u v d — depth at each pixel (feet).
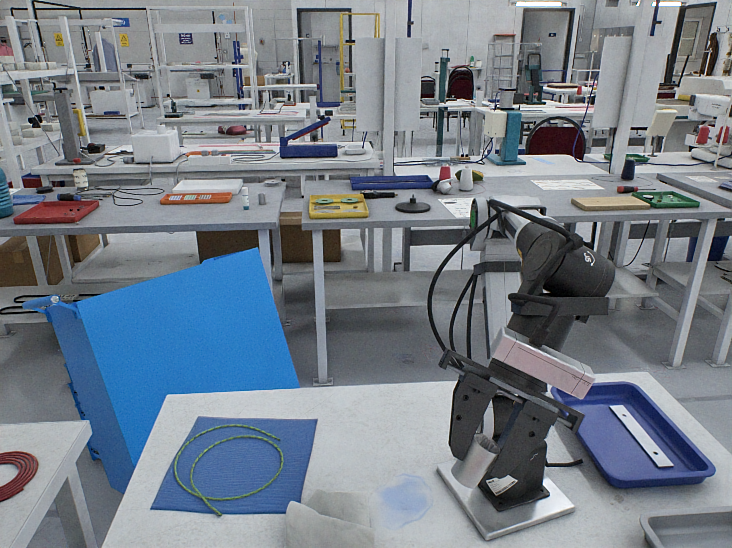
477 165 10.847
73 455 3.063
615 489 2.746
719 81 17.864
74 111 9.631
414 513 2.609
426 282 9.572
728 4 32.621
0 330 9.662
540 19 44.601
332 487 2.768
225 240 10.652
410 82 9.445
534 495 2.643
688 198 7.953
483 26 38.532
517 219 2.236
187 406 3.398
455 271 10.032
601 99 9.805
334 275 9.886
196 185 9.061
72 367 5.727
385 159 9.759
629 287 9.331
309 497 2.708
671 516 2.473
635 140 21.676
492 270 2.681
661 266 10.206
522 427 1.814
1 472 2.878
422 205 7.682
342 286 9.431
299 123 17.523
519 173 10.149
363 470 2.878
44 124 11.081
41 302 5.070
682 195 8.083
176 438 3.121
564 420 1.825
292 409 3.365
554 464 2.816
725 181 9.186
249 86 27.884
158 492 2.737
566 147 13.353
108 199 8.303
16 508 2.652
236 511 2.622
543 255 1.823
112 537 2.492
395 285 9.459
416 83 9.459
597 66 44.670
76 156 9.557
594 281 1.789
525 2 18.774
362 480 2.812
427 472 2.862
